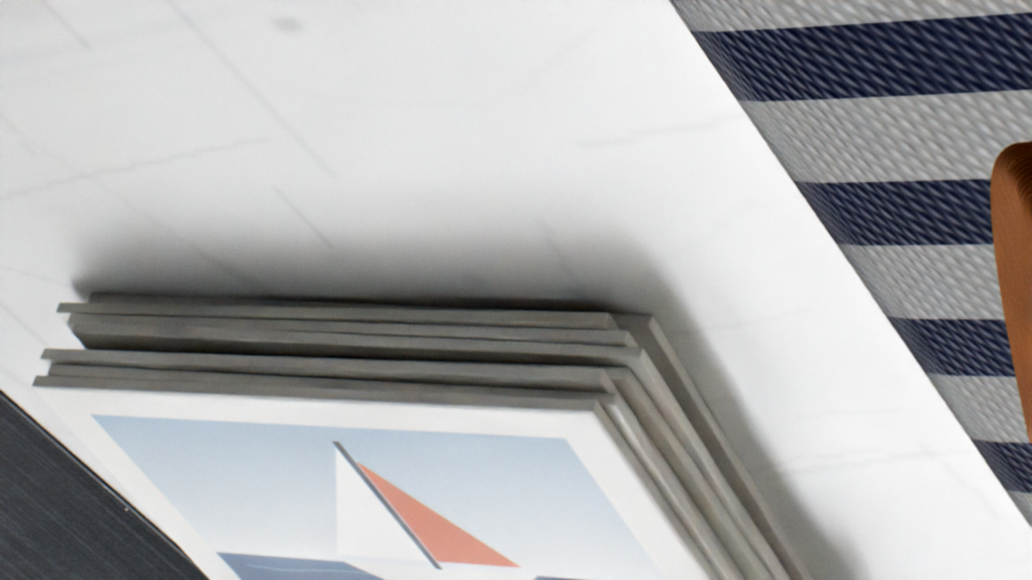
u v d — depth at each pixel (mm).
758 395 438
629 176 399
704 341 429
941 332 406
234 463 463
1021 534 449
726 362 432
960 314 401
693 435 436
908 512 454
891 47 356
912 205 383
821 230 397
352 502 463
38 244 463
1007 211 118
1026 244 114
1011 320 119
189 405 451
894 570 471
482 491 447
